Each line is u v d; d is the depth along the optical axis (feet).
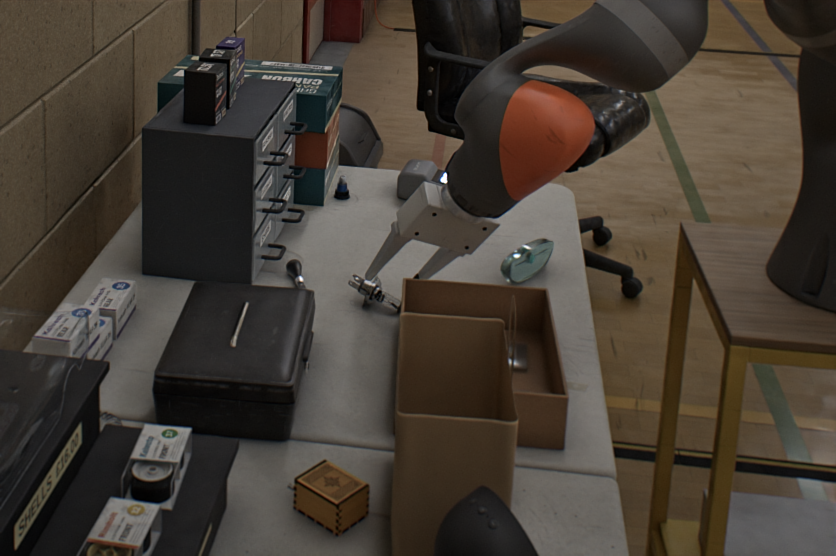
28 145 5.744
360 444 4.584
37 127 5.846
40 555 3.543
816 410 9.372
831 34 5.275
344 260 6.161
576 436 4.666
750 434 9.017
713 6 23.759
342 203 6.908
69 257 6.434
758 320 5.704
